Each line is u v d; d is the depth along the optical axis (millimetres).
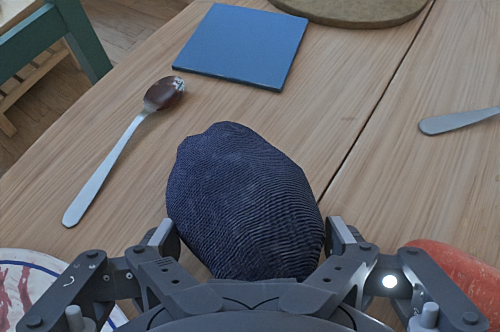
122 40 1425
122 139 239
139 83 277
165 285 106
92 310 117
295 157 238
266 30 297
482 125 248
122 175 234
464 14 320
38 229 214
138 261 132
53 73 1346
